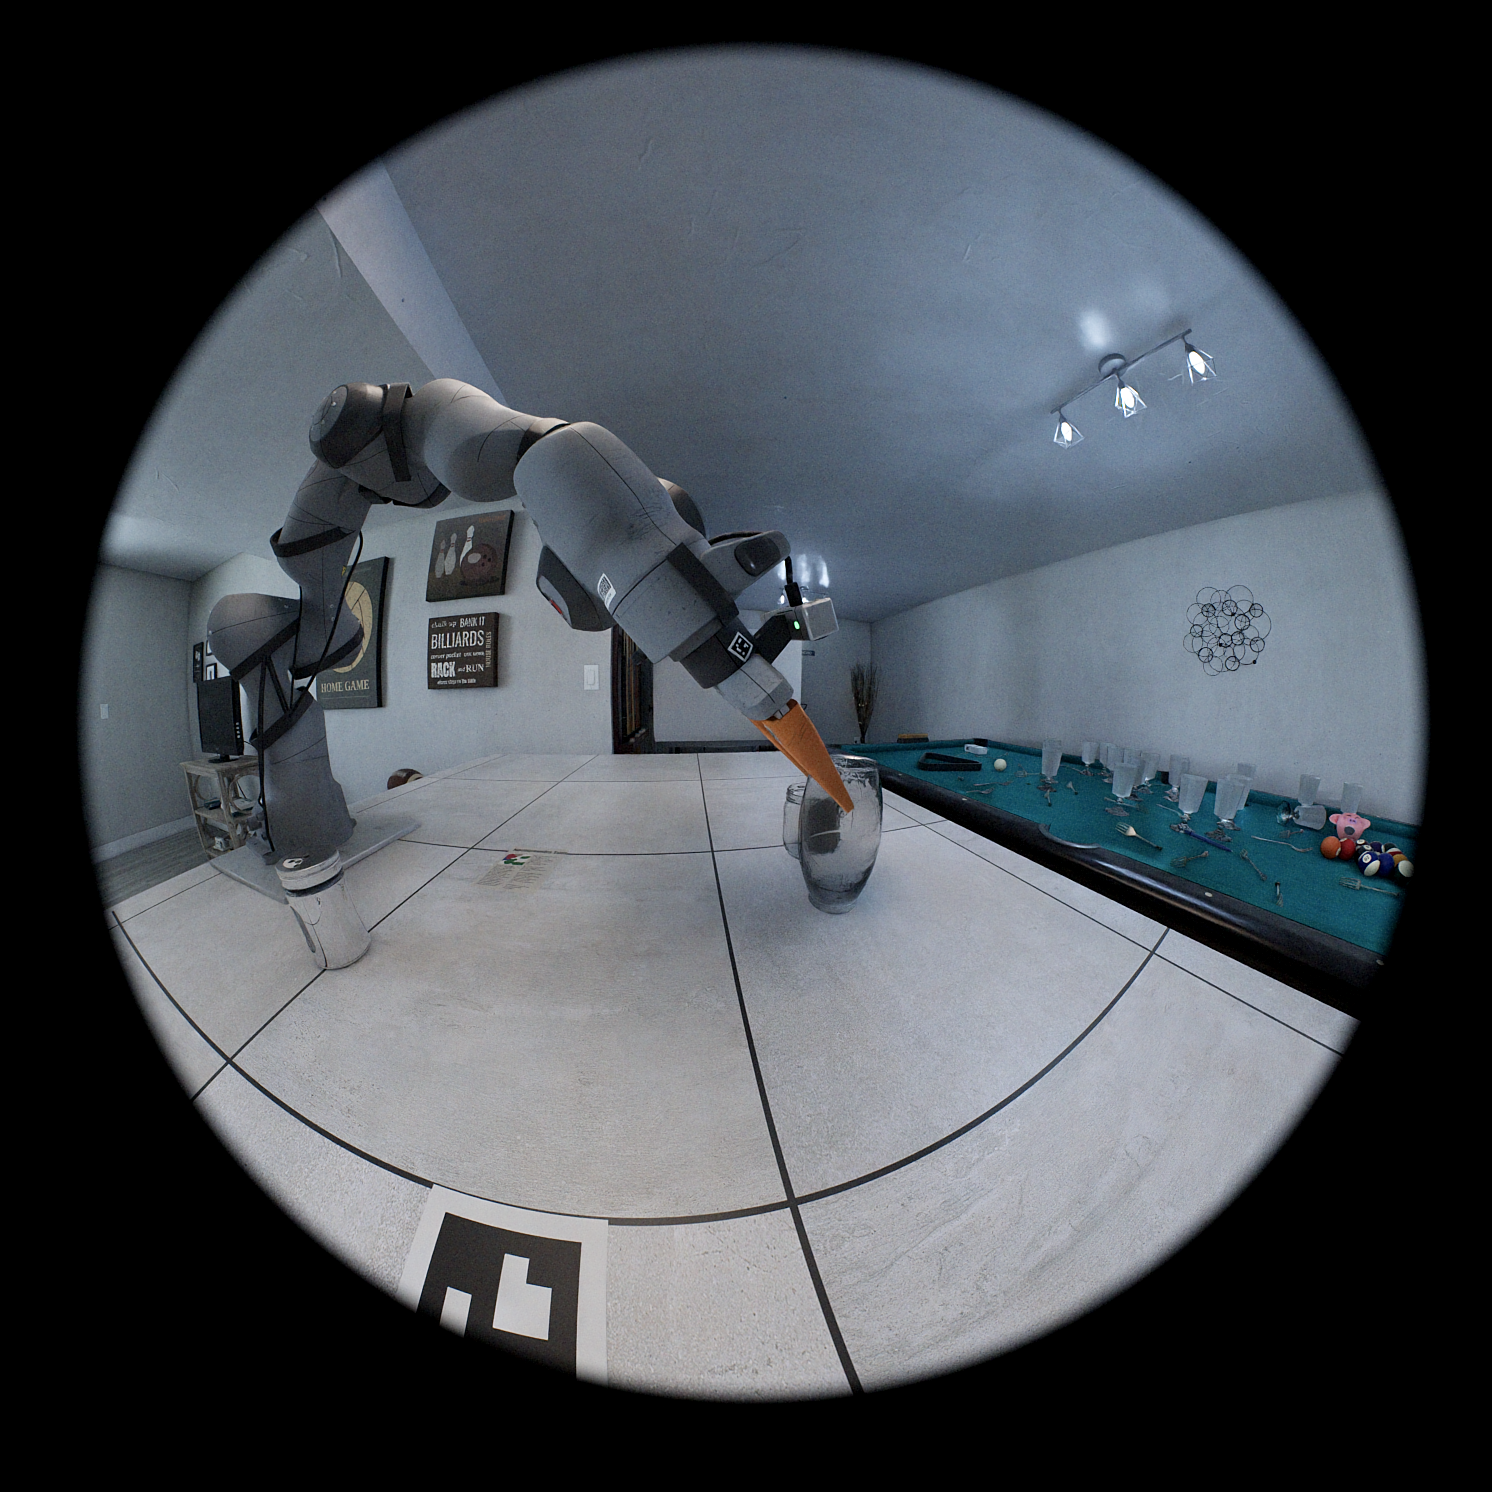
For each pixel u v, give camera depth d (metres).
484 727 1.217
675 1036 0.158
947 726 3.361
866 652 4.920
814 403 0.953
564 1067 0.120
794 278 0.435
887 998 0.185
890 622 4.382
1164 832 0.422
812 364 0.759
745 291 0.484
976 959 0.205
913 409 0.898
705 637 0.198
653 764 0.984
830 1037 0.158
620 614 0.186
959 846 0.420
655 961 0.228
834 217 0.238
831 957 0.236
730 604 0.184
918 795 0.863
